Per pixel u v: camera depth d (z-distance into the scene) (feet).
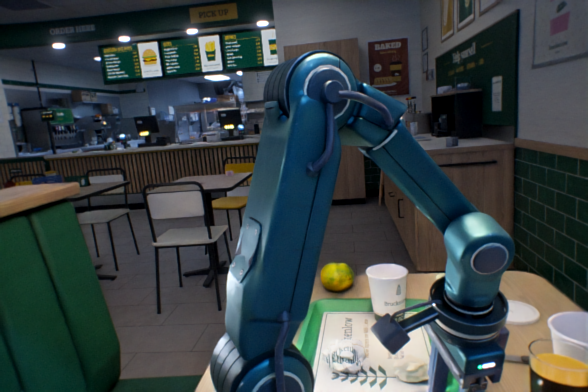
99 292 3.982
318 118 0.991
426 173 1.196
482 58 10.106
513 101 8.429
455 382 2.099
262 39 24.502
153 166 20.446
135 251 13.908
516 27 8.127
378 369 2.316
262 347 1.038
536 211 7.799
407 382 2.189
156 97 41.557
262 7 18.401
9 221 3.193
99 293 3.979
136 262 12.745
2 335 2.952
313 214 1.020
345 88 1.011
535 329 2.610
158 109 41.812
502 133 9.090
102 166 20.735
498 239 1.153
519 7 8.091
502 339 1.376
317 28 18.308
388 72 18.311
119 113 39.846
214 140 20.436
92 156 20.704
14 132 25.463
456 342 1.301
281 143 1.010
